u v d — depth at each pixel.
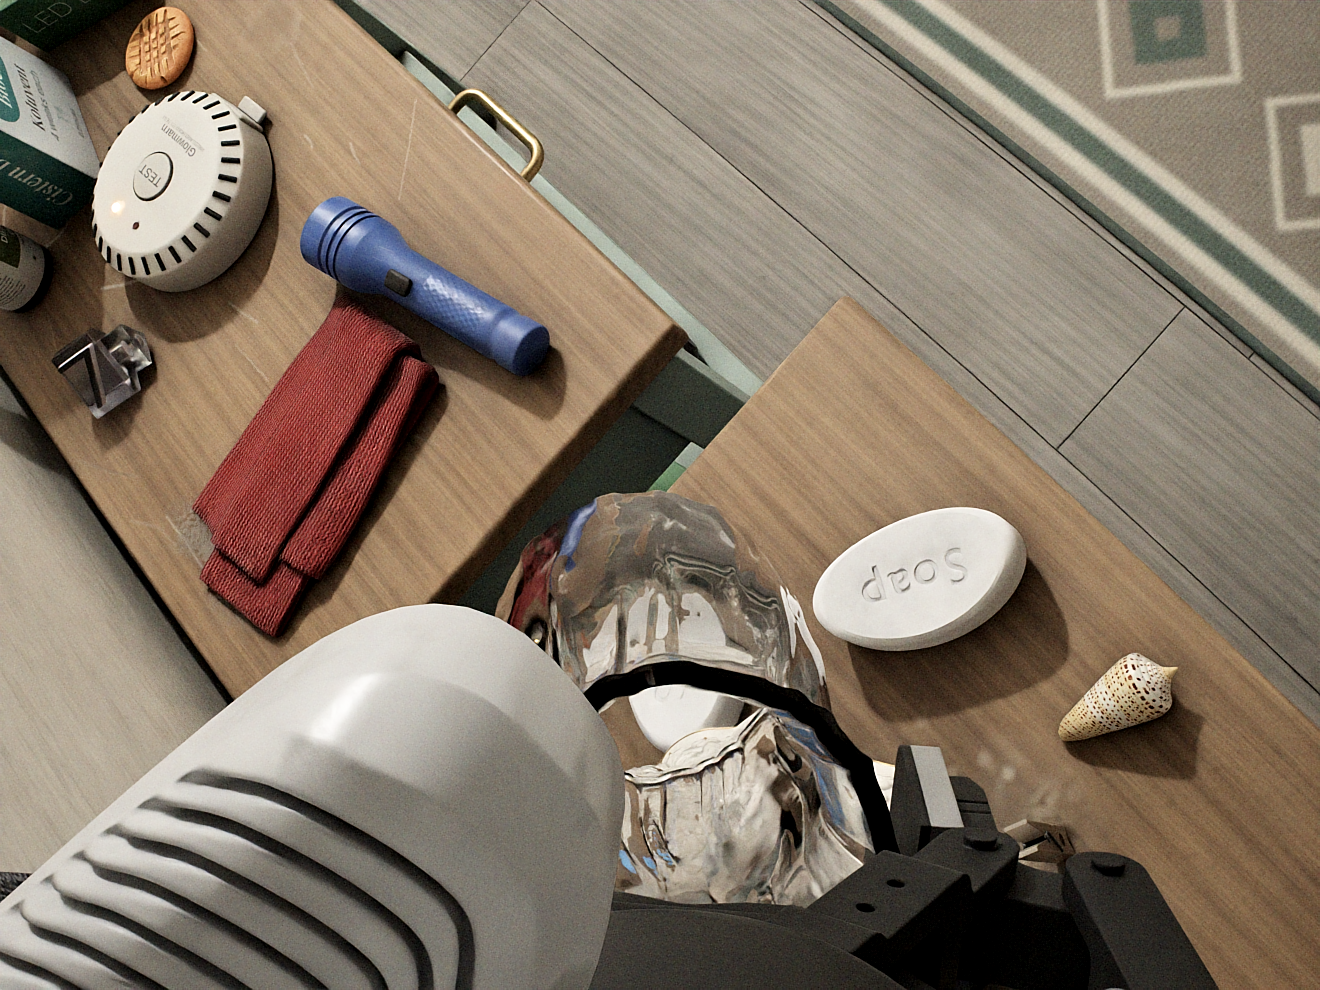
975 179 1.685
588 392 0.932
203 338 1.057
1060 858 0.706
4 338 1.137
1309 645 1.461
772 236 1.767
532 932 0.104
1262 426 1.517
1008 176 1.670
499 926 0.103
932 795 0.269
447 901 0.104
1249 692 0.698
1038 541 0.750
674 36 1.868
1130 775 0.713
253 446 1.017
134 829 0.108
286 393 1.014
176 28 1.111
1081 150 1.638
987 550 0.727
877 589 0.749
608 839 0.108
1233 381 1.537
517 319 0.930
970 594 0.730
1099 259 1.614
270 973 0.104
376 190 1.022
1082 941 0.241
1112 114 1.631
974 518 0.732
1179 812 0.700
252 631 0.995
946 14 1.728
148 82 1.114
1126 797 0.711
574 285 0.949
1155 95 1.616
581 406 0.932
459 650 0.110
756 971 0.158
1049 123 1.658
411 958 0.104
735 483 0.818
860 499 0.790
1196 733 0.704
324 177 1.042
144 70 1.117
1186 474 1.539
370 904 0.104
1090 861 0.246
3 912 0.117
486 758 0.103
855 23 1.770
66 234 1.131
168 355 1.067
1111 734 0.720
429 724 0.103
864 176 1.737
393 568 0.962
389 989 0.105
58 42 1.174
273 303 1.038
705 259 1.794
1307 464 1.493
